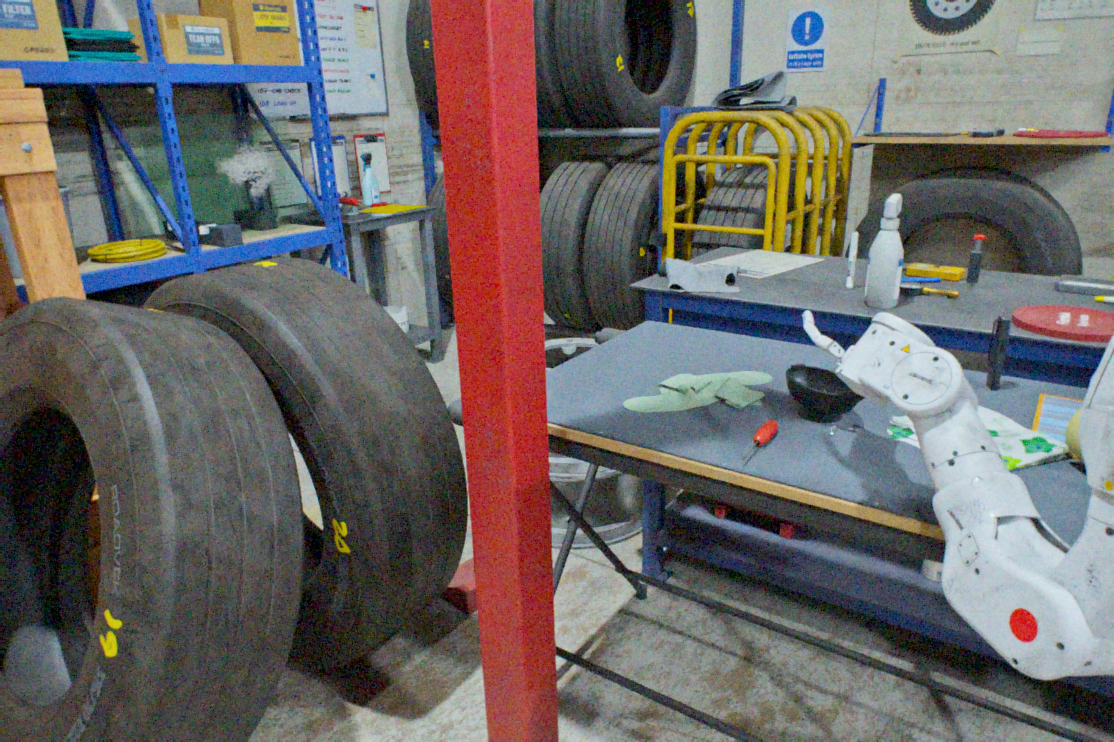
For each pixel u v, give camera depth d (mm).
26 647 1772
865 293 1696
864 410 1332
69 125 2935
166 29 2585
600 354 1663
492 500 1184
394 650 1977
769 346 1684
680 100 4091
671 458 1194
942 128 3631
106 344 1312
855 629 2004
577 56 3511
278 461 1384
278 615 1337
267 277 1664
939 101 3604
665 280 1987
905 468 1124
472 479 1196
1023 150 3470
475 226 1035
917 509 1013
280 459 1390
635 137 3712
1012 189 3272
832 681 1830
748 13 3987
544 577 1271
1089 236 3423
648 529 2198
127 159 3134
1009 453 1138
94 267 2581
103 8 2961
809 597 2137
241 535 1280
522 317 1090
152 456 1207
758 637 1986
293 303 1596
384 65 4151
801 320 1746
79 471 1851
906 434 1223
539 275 1107
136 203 3194
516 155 1015
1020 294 1758
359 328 1623
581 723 1728
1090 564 643
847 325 1688
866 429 1257
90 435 1299
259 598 1300
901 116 3717
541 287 1116
